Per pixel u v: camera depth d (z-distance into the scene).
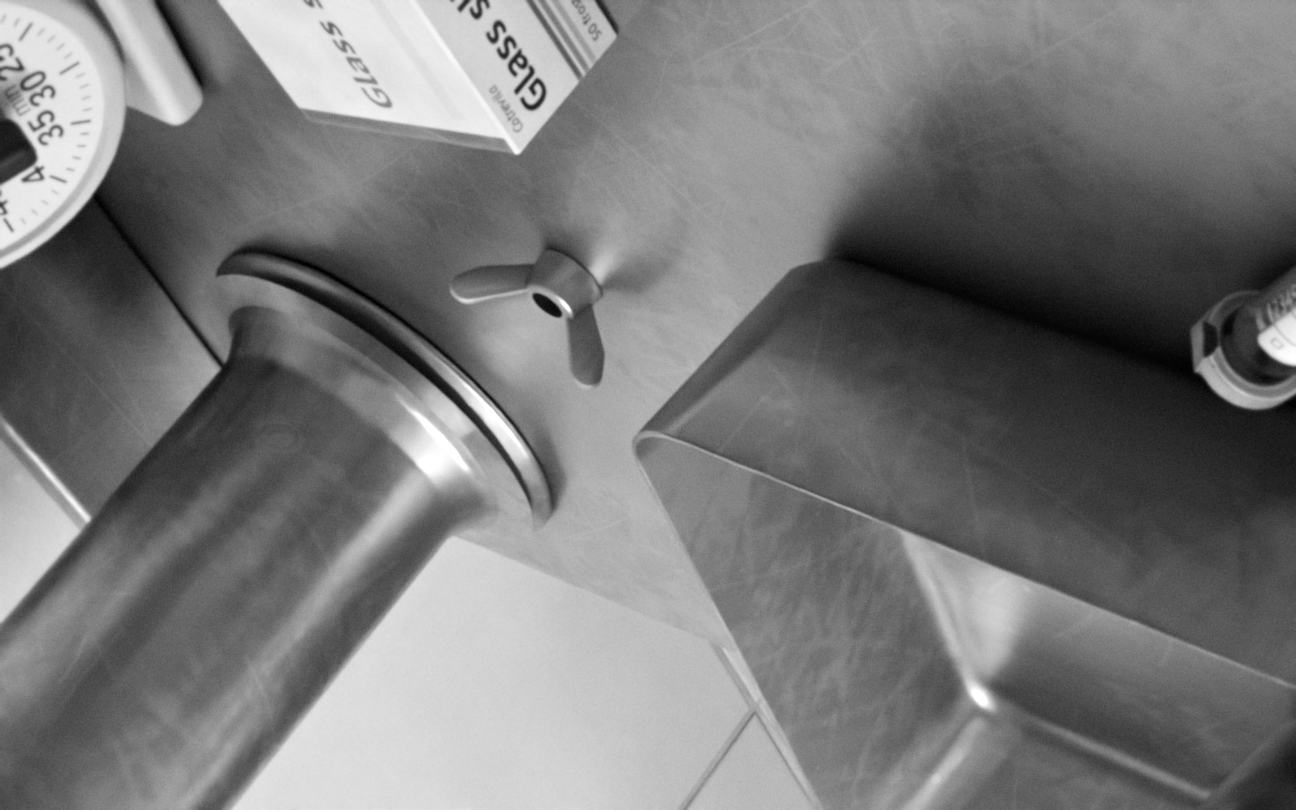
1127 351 0.440
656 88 0.466
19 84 0.553
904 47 0.409
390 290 0.620
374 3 0.435
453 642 0.872
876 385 0.445
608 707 0.945
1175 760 0.558
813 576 0.526
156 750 0.607
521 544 0.683
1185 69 0.370
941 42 0.402
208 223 0.659
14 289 0.681
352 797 0.856
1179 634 0.395
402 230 0.587
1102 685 0.550
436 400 0.633
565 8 0.449
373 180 0.575
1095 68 0.383
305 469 0.631
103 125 0.572
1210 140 0.380
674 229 0.506
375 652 0.845
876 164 0.441
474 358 0.622
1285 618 0.391
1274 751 0.490
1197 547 0.404
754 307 0.512
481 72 0.439
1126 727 0.560
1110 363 0.434
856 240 0.466
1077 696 0.562
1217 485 0.411
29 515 0.726
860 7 0.407
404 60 0.446
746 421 0.448
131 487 0.639
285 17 0.461
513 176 0.531
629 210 0.511
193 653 0.613
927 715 0.581
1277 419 0.416
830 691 0.547
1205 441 0.418
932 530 0.421
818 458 0.438
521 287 0.548
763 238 0.487
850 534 0.531
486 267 0.548
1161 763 0.564
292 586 0.626
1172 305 0.421
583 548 0.682
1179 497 0.412
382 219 0.589
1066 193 0.414
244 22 0.473
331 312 0.631
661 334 0.548
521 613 0.895
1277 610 0.393
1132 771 0.570
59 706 0.603
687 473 0.481
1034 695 0.576
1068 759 0.579
